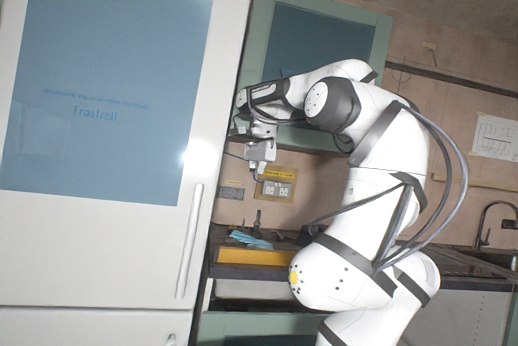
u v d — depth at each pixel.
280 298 1.396
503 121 1.761
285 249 1.117
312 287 0.367
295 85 0.636
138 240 0.726
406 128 0.392
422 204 0.403
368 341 0.407
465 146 1.717
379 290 0.383
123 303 0.728
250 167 0.980
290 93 0.644
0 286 0.668
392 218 0.386
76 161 0.685
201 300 0.961
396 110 0.403
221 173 1.422
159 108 0.717
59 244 0.689
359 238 0.386
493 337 1.155
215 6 0.731
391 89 1.591
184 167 0.739
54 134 0.672
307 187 1.522
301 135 1.164
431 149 1.668
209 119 0.745
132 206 0.718
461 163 0.324
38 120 0.663
